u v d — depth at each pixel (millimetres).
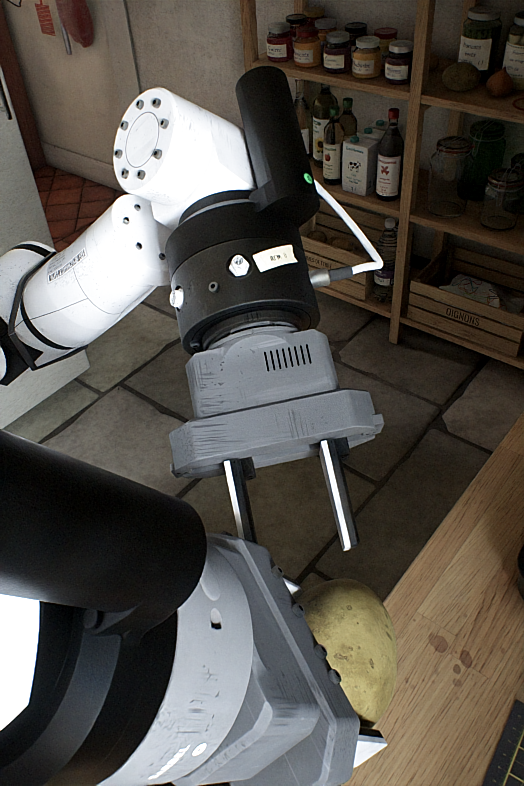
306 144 2351
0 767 180
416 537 1816
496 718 623
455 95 1818
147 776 213
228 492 1970
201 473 413
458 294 2236
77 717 177
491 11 1780
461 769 593
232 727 244
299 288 403
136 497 171
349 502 383
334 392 386
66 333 561
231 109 2687
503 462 843
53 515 145
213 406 389
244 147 439
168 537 175
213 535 328
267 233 405
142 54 2826
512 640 676
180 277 414
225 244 399
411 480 1959
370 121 2324
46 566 146
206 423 384
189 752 217
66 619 183
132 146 427
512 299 2239
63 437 2176
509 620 691
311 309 412
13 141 1798
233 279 392
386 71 1898
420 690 645
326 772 261
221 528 1879
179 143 402
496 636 680
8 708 154
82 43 2987
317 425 381
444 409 2166
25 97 3464
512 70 1784
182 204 433
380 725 624
